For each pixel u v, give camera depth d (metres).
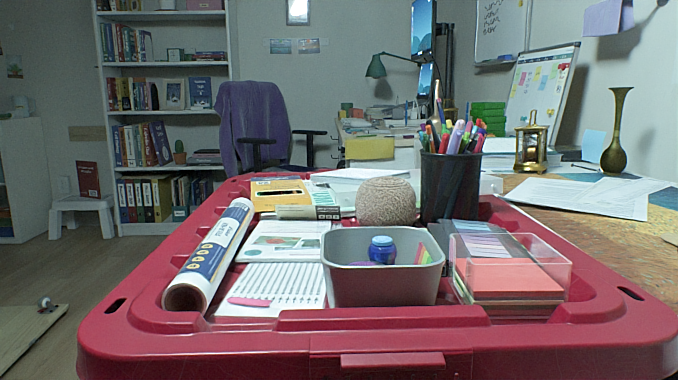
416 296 0.379
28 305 2.090
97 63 3.093
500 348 0.329
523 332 0.347
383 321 0.354
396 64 3.149
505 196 0.838
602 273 0.453
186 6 2.799
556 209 0.752
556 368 0.332
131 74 3.095
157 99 3.006
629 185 0.914
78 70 3.099
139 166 2.977
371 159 1.822
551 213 0.729
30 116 3.154
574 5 1.404
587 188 0.893
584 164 1.172
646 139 1.101
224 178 3.263
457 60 2.632
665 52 1.035
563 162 1.206
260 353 0.325
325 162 3.280
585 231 0.637
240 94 2.655
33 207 3.047
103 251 2.775
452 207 0.632
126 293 0.421
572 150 1.196
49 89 3.120
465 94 2.496
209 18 2.965
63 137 3.190
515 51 1.810
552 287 0.395
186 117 3.166
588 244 0.585
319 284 0.463
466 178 0.614
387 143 1.789
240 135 2.637
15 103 3.013
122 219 3.030
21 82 3.105
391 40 3.115
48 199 3.214
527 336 0.341
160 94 3.128
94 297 2.162
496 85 2.047
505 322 0.394
